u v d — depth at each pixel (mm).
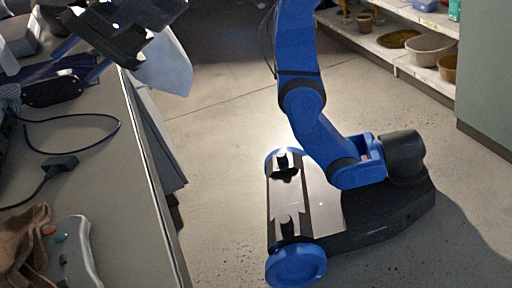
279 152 1426
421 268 1281
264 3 3833
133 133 537
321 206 1300
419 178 1390
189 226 1429
